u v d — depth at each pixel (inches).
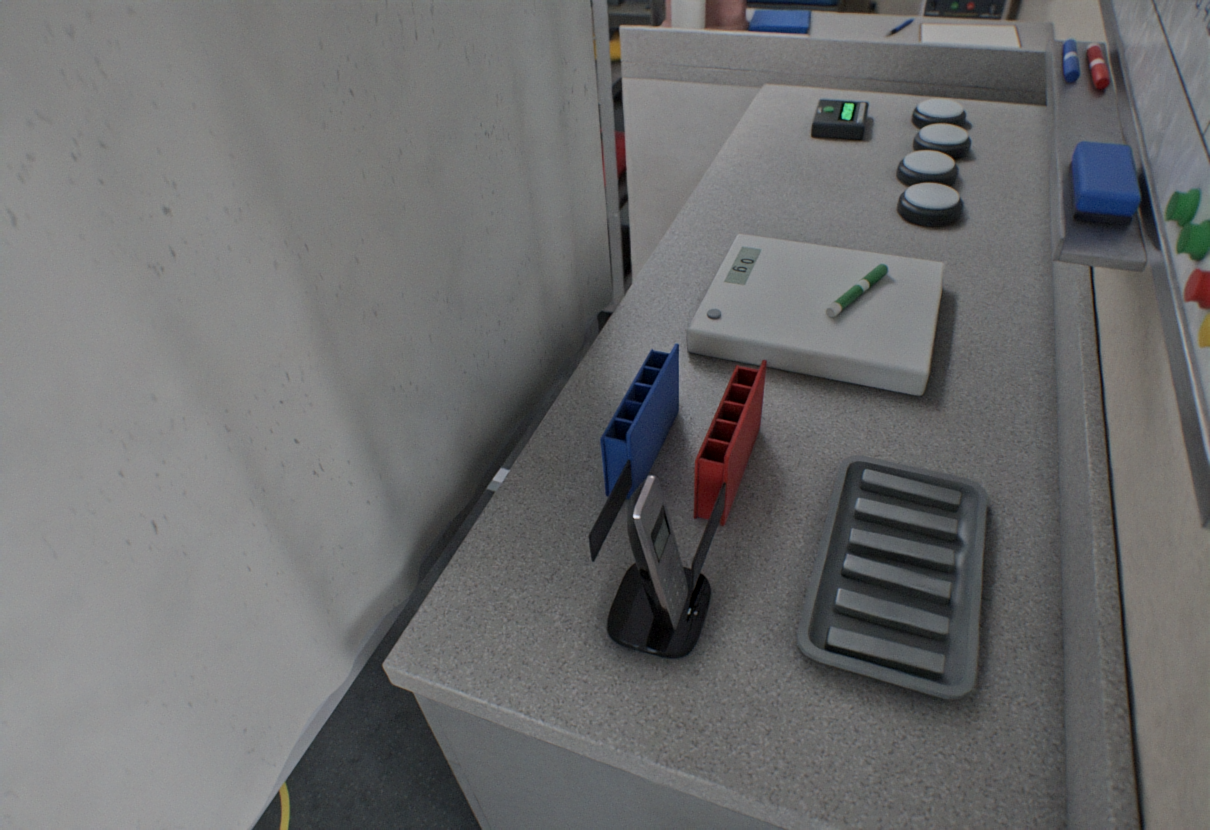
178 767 24.91
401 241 30.10
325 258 26.78
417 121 29.74
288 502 28.01
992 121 58.83
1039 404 35.79
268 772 29.54
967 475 32.90
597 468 34.63
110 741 22.36
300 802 58.55
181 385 22.01
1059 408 35.02
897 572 28.64
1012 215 48.42
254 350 24.73
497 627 28.94
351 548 31.98
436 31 29.76
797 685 26.47
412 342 32.45
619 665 27.48
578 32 40.05
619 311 43.38
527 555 31.32
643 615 27.94
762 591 29.35
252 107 22.30
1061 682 25.89
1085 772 22.19
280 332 25.20
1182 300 22.83
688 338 39.52
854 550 30.10
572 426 36.74
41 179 17.29
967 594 27.99
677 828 28.07
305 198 25.25
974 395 36.52
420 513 36.75
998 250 45.57
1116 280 33.87
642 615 27.94
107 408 20.34
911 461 33.70
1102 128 33.83
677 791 25.64
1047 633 27.25
